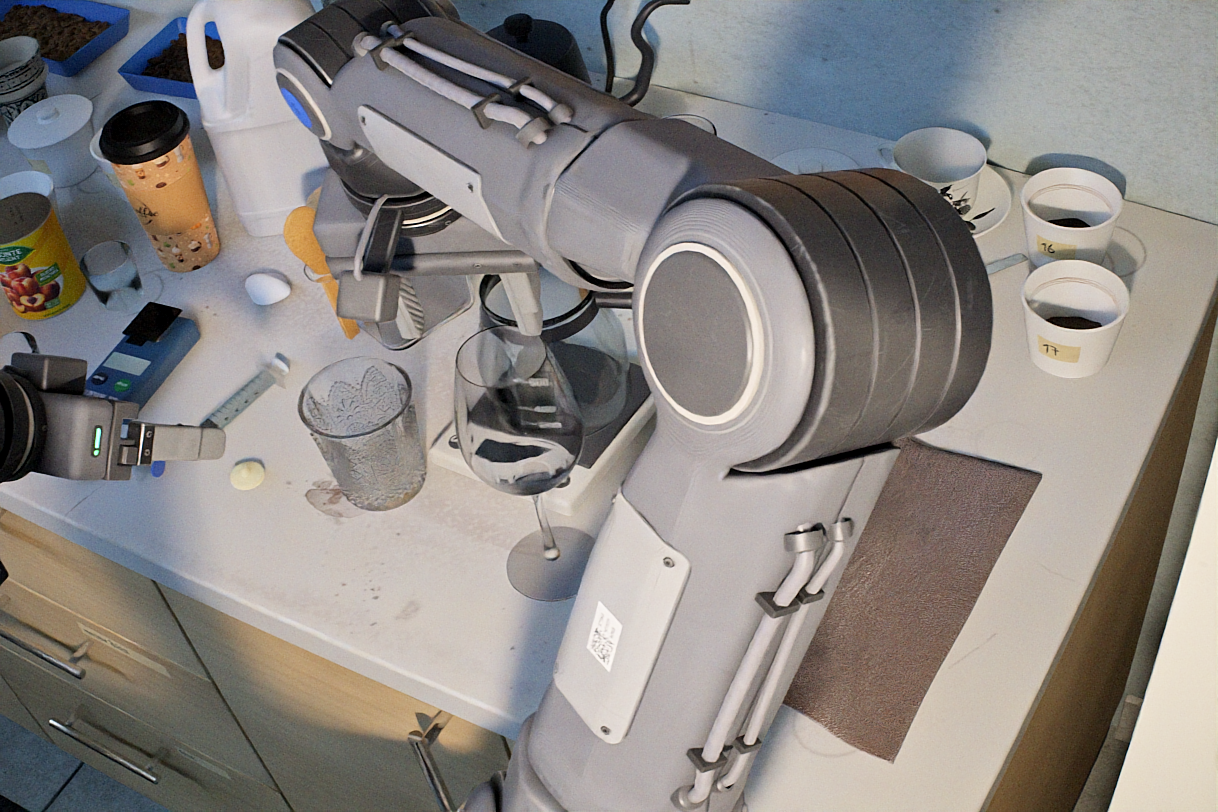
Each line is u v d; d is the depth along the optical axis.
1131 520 1.254
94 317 1.419
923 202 0.498
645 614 0.552
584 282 0.595
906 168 1.372
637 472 0.540
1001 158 1.415
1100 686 1.541
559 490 1.184
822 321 0.461
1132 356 1.239
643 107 1.536
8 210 1.386
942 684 1.055
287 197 1.427
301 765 1.499
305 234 1.239
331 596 1.167
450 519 1.206
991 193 1.374
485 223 0.622
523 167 0.582
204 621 1.330
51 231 1.379
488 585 1.158
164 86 1.640
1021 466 1.176
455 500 1.218
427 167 0.635
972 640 1.076
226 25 1.294
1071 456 1.177
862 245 0.473
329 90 0.695
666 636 0.554
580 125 0.573
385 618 1.148
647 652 0.560
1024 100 1.353
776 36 1.442
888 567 1.115
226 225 1.487
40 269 1.386
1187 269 1.301
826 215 0.475
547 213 0.570
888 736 1.027
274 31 1.298
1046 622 1.078
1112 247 1.329
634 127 0.557
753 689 0.575
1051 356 1.211
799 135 1.479
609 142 0.554
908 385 0.487
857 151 1.454
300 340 1.363
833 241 0.468
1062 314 1.260
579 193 0.549
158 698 1.586
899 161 1.356
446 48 0.650
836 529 0.525
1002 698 1.041
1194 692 0.593
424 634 1.134
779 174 0.528
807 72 1.457
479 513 1.206
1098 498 1.147
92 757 1.968
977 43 1.333
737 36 1.466
